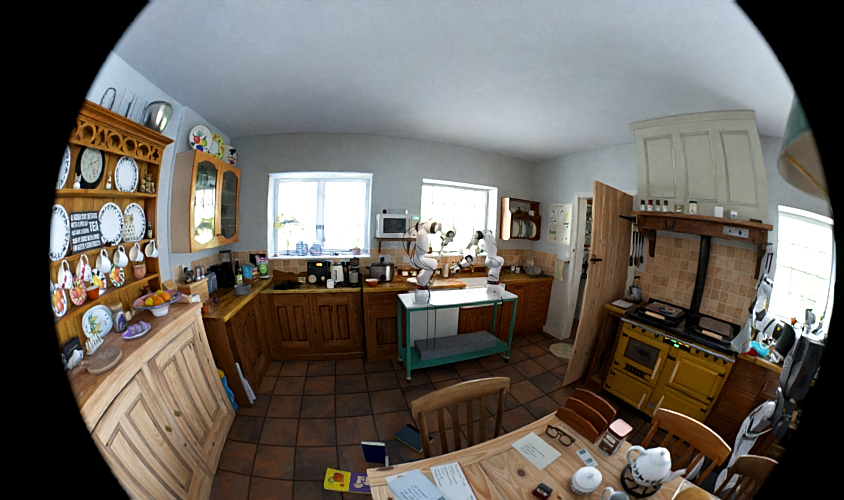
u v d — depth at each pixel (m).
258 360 1.758
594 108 1.477
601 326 1.899
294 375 1.962
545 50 0.946
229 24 0.423
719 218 0.848
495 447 0.673
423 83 1.491
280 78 1.137
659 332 1.245
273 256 2.524
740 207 0.706
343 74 1.278
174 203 1.072
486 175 3.234
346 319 2.419
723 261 1.075
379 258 2.876
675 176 1.228
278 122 1.875
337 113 1.923
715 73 0.381
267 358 2.005
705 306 1.240
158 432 0.318
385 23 0.811
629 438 1.148
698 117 0.861
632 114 1.349
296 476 0.891
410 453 1.290
